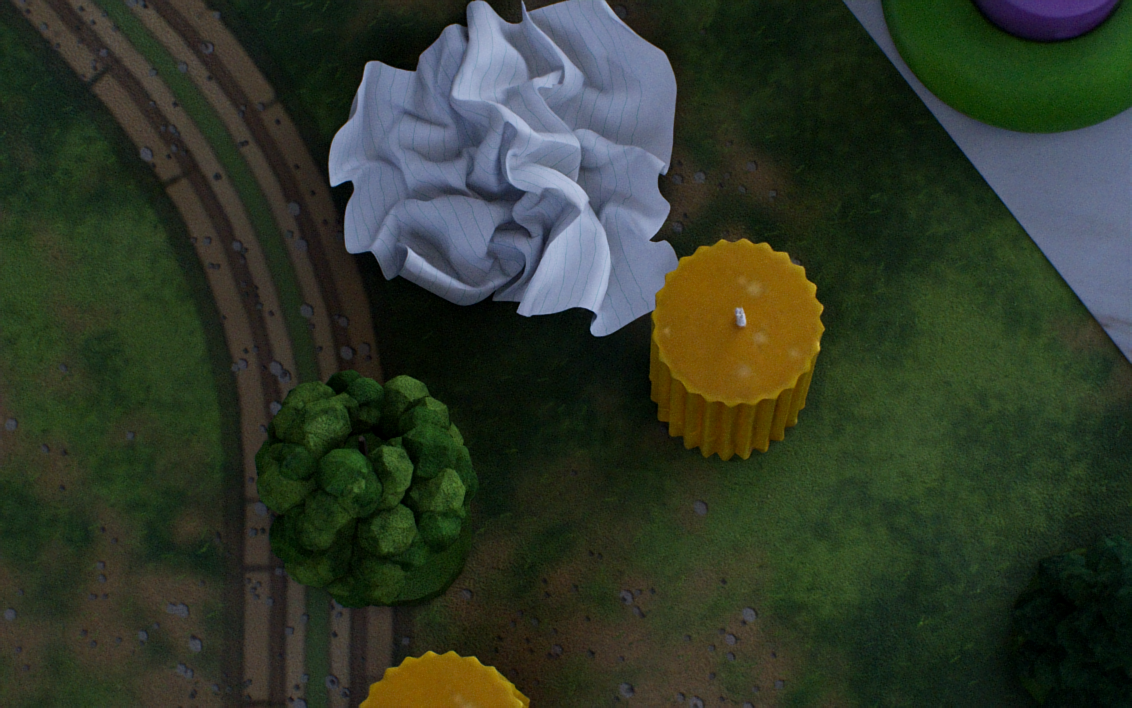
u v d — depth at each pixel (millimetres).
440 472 1055
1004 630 1147
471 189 1171
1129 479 1156
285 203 1188
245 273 1183
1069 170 1178
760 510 1159
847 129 1185
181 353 1178
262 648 1156
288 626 1157
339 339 1177
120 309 1182
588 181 1184
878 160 1183
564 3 1182
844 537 1156
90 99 1199
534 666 1151
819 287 1174
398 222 1168
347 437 1062
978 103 1163
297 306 1180
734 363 1027
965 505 1156
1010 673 1144
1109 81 1154
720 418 1078
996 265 1173
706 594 1154
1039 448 1159
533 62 1186
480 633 1154
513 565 1158
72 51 1203
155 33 1203
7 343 1181
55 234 1189
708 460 1163
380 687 1012
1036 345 1167
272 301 1181
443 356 1174
